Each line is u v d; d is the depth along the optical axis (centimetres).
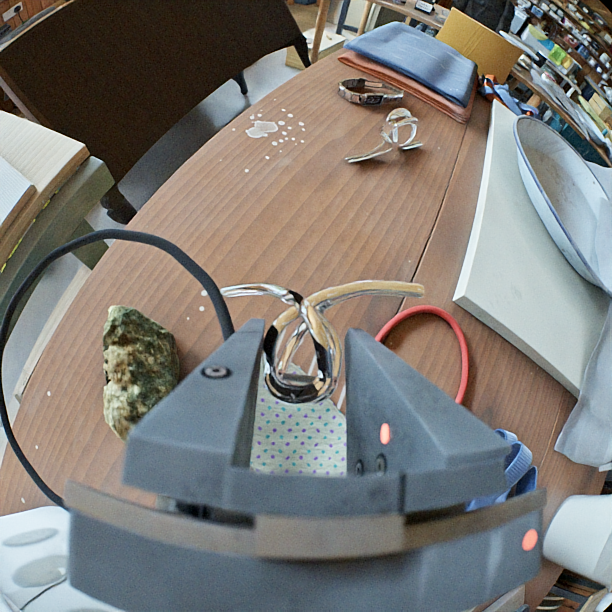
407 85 32.3
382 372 8.9
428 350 22.7
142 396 14.6
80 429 17.6
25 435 16.3
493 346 23.6
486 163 30.0
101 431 17.9
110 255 21.8
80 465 16.7
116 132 60.5
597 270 27.1
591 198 30.7
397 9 78.7
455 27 68.5
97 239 14.0
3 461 14.7
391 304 23.4
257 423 19.5
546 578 15.6
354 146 28.1
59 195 22.7
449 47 38.3
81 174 23.6
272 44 91.5
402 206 26.4
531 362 23.7
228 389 6.7
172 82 67.5
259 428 19.4
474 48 73.4
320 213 25.0
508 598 14.2
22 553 6.1
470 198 28.3
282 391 13.3
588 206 31.2
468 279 23.0
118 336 14.9
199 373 7.3
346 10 143.0
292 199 25.1
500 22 111.6
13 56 23.3
